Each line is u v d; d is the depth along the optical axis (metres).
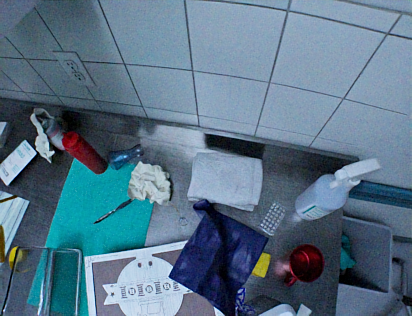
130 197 0.621
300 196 0.590
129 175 0.669
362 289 0.806
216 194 0.572
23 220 0.612
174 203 0.634
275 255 0.567
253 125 0.561
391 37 0.269
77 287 0.522
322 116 0.467
